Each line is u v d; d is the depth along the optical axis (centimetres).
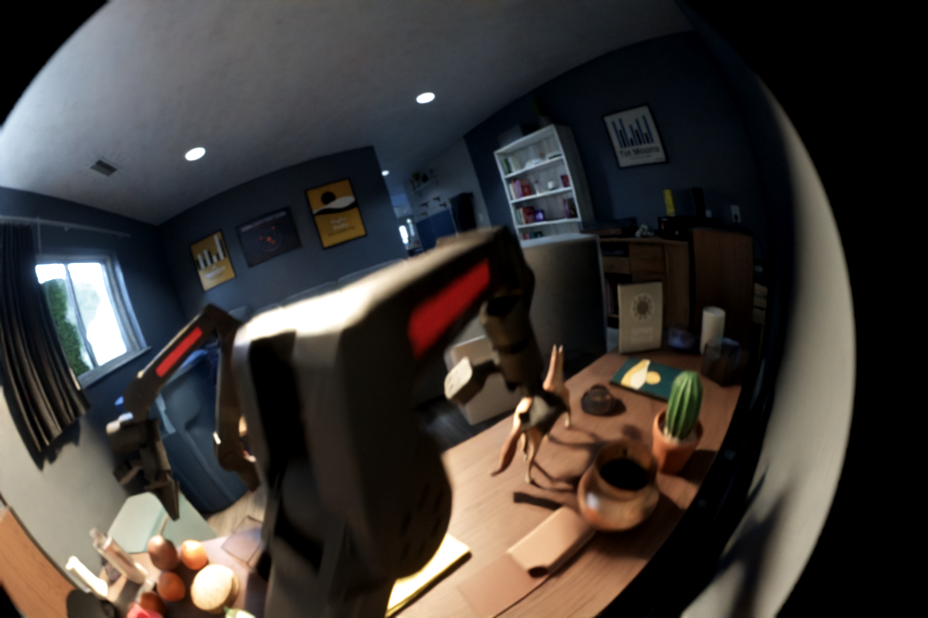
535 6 53.4
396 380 9.1
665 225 112.9
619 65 81.3
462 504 40.1
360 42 91.5
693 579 19.6
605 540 24.8
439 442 11.2
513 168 236.3
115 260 143.2
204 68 64.5
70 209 77.6
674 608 16.9
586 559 23.9
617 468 31.0
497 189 302.3
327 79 123.3
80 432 77.7
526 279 26.7
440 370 177.5
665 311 136.5
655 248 126.8
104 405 105.0
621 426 40.7
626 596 43.6
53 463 50.7
